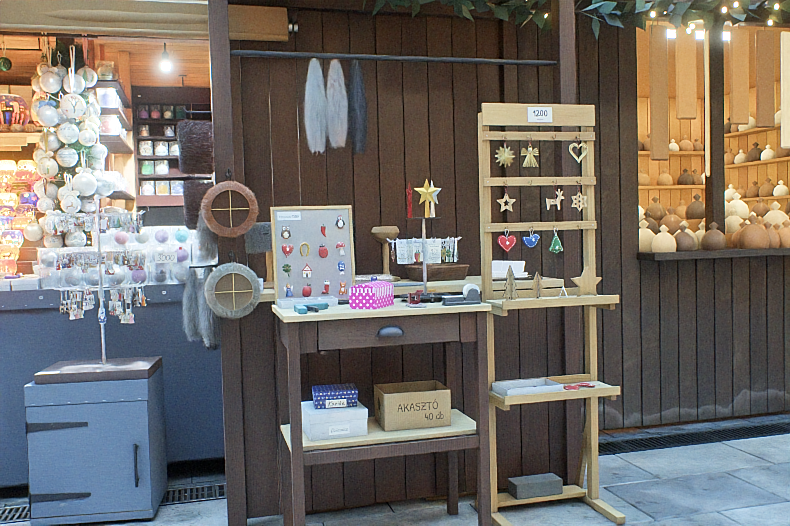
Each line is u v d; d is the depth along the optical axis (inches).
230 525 108.34
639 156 280.19
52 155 140.13
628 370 156.07
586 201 113.01
